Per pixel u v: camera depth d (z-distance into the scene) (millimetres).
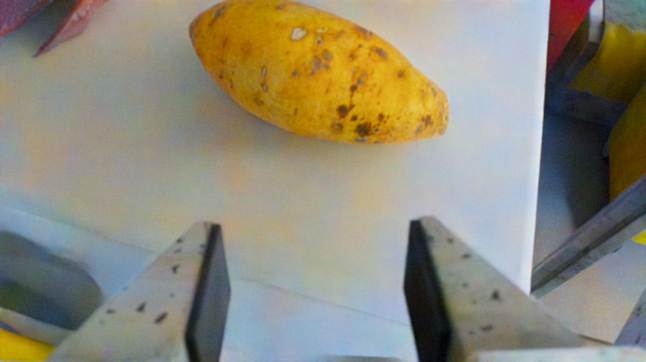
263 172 211
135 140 216
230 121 223
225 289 109
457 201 209
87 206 201
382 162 216
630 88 1148
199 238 101
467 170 217
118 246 220
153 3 255
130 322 82
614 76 1118
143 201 202
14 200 206
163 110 224
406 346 232
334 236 199
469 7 264
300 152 217
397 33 253
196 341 82
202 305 87
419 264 97
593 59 1095
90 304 383
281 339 295
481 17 261
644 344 280
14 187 203
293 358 339
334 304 210
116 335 79
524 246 201
